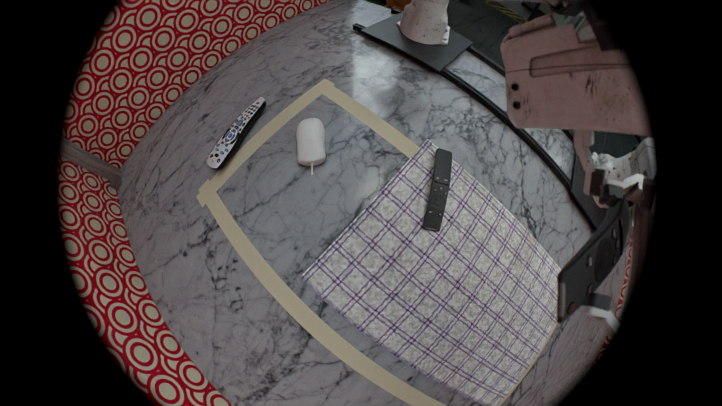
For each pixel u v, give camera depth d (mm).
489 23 2204
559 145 442
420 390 255
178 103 489
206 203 380
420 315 311
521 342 270
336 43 550
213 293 317
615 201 70
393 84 487
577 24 624
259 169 407
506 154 424
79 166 231
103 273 190
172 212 371
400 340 295
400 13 593
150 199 380
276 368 272
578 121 77
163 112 476
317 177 401
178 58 406
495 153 424
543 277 318
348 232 363
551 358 239
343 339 300
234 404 223
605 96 53
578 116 76
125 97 319
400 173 401
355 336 302
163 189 390
